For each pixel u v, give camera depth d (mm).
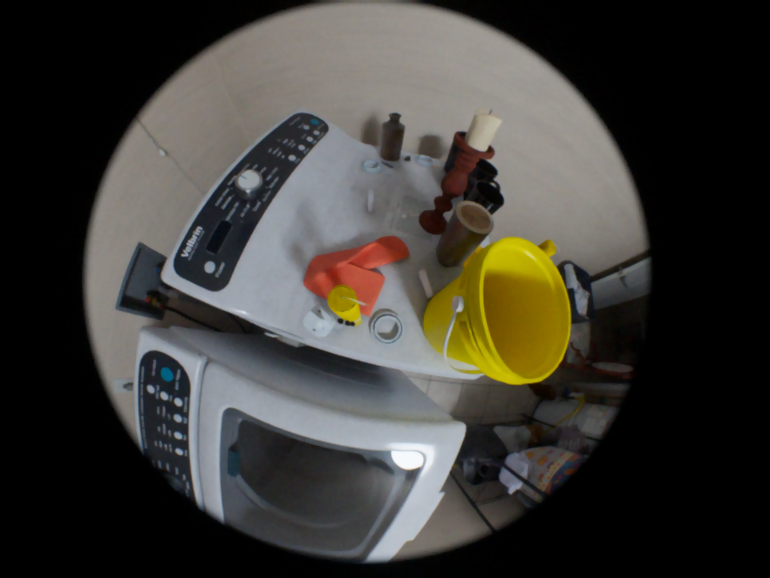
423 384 1122
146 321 349
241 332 1047
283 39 184
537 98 198
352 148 483
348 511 246
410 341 315
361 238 384
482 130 154
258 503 194
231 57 191
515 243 169
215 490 115
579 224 504
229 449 230
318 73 335
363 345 312
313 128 401
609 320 1206
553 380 1044
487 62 181
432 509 173
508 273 223
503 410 1005
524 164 448
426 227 387
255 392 225
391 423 246
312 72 330
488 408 1026
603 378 902
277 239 336
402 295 344
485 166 368
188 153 365
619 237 344
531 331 188
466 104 348
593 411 374
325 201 406
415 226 398
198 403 202
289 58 264
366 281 339
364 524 177
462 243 253
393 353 308
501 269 226
